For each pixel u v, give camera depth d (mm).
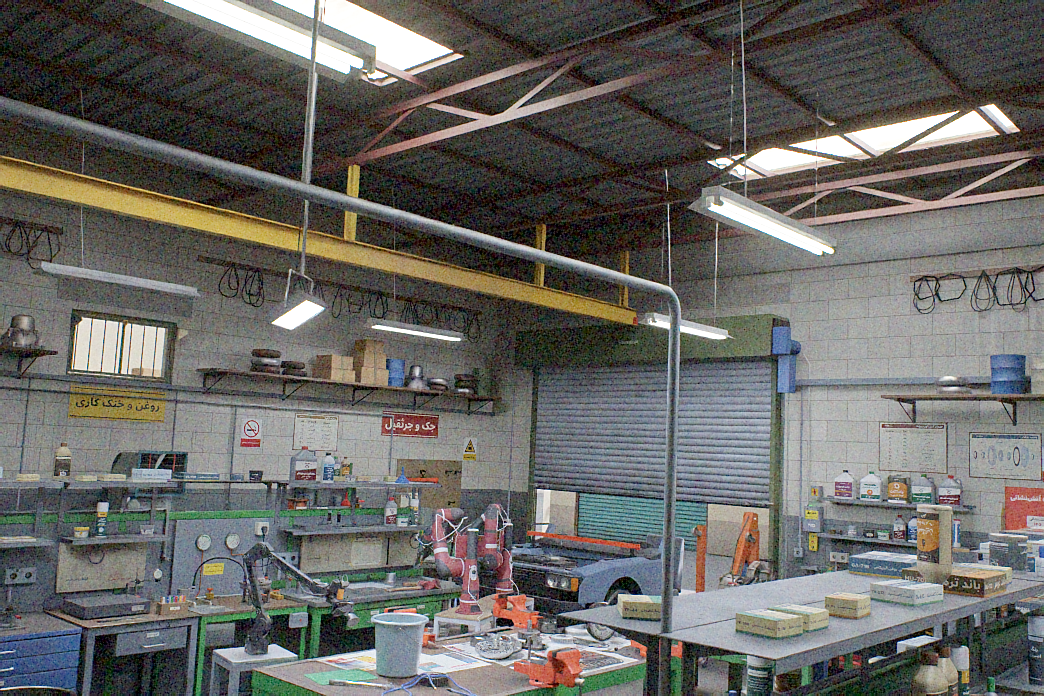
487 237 1406
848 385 9012
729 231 9312
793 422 9355
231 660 4728
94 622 5340
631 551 9006
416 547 7742
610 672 4876
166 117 8008
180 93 7426
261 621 4892
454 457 11696
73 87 7404
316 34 1197
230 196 8751
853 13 4700
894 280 8822
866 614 2027
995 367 7788
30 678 4981
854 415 8940
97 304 8485
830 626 1876
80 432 8330
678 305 1787
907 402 8410
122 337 8678
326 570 7124
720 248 10154
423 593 7036
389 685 4297
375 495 10752
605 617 1858
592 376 11063
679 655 5140
